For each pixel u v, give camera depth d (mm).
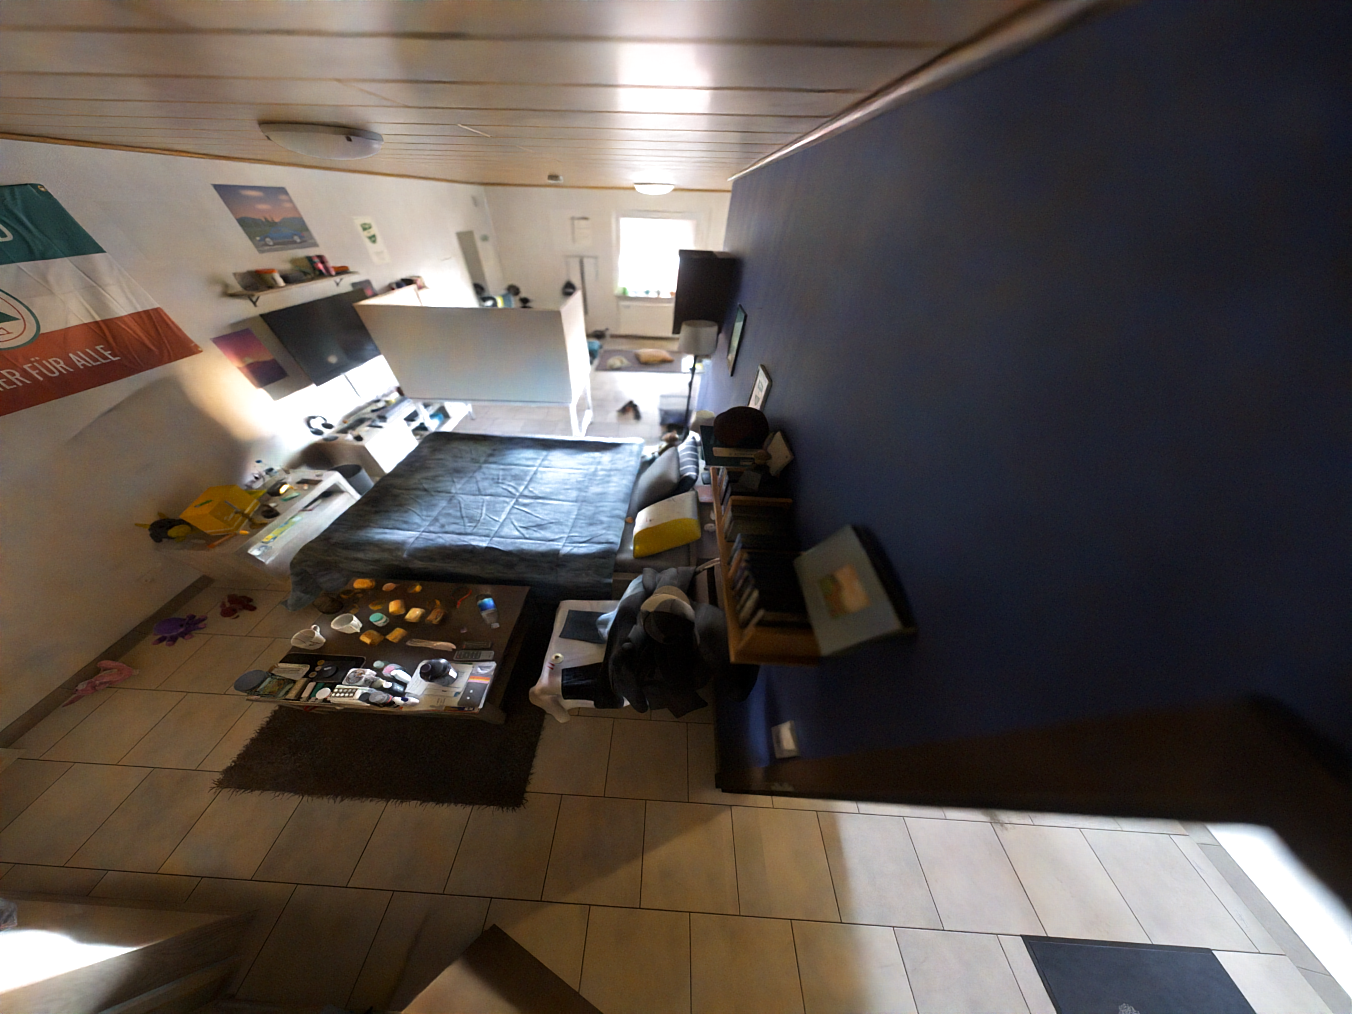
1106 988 1219
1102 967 1253
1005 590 400
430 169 2845
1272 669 227
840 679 715
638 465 2718
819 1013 1172
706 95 731
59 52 600
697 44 501
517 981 1078
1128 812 292
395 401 3486
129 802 1537
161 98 882
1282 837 209
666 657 1216
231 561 2180
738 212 2424
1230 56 266
